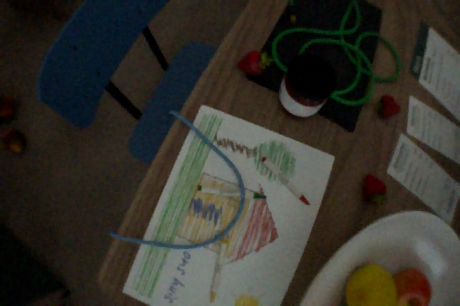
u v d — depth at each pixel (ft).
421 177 1.147
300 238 1.085
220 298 1.019
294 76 0.968
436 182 1.139
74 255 3.303
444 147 1.189
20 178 3.572
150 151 2.172
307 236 1.086
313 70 0.976
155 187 1.139
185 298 1.017
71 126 3.797
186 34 4.202
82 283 3.198
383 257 0.976
